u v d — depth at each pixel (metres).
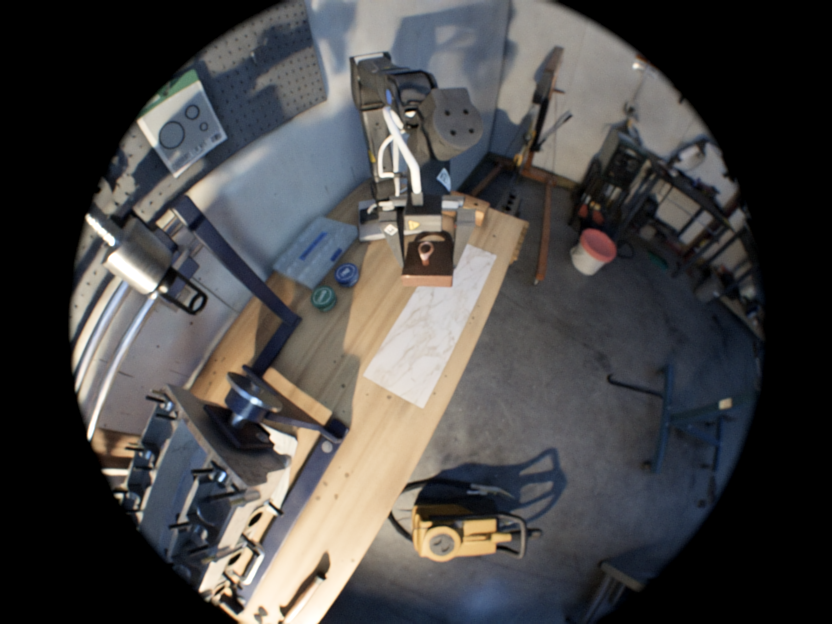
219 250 0.307
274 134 0.448
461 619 0.741
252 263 0.591
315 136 0.561
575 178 2.100
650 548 0.757
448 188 0.296
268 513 0.377
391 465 0.433
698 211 1.342
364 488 0.412
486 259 0.650
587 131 1.610
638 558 0.747
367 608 0.787
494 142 2.247
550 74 0.878
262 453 0.285
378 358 0.534
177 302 0.180
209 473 0.188
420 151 0.264
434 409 0.482
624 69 0.914
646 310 1.550
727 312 1.497
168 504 0.192
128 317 0.299
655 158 1.264
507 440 1.223
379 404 0.489
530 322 1.542
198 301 0.470
